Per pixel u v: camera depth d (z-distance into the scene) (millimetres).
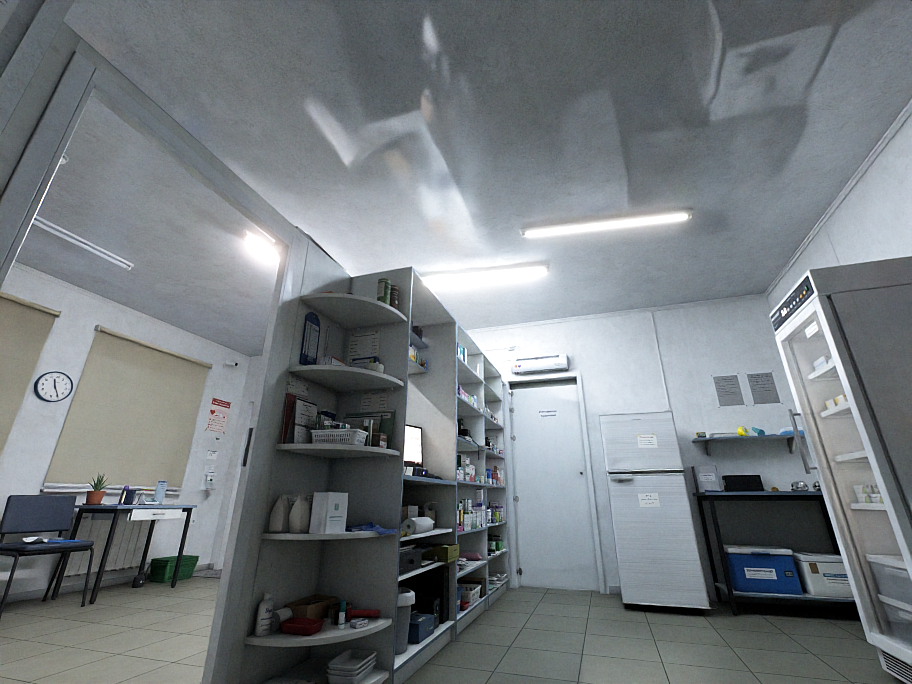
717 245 3460
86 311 4202
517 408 4706
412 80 2108
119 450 4327
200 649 2345
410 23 1857
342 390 2332
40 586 3622
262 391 1818
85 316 4188
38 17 1174
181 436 4991
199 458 5199
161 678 1960
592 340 4649
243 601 1606
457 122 2341
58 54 1220
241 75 2084
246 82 2119
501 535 4093
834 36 1907
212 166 1706
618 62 2021
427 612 2367
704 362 4211
